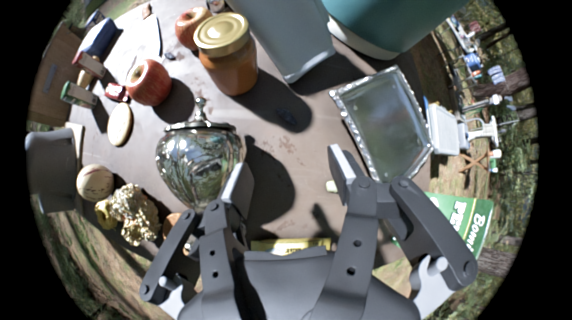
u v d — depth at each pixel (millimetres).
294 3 129
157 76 153
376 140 199
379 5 124
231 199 77
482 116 1928
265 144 213
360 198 54
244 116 213
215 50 114
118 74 188
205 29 112
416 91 262
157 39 195
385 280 1087
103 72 171
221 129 130
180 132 108
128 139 186
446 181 1294
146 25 194
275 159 213
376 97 206
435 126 754
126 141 185
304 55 184
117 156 180
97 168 127
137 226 148
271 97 219
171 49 207
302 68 194
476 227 63
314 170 218
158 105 198
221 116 209
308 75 229
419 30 129
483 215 59
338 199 218
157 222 170
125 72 191
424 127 204
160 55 204
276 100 220
